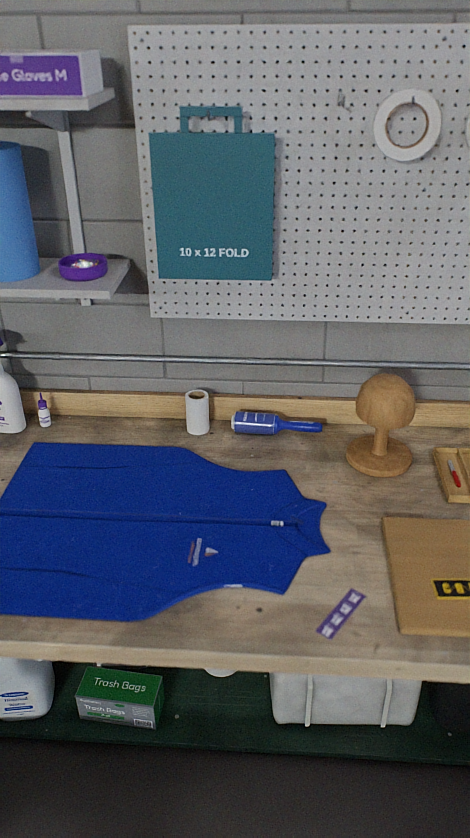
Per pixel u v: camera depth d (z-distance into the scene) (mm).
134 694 1769
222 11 1292
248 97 1342
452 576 1250
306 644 1134
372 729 1788
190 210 1405
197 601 1218
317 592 1235
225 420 1752
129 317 1644
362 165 1395
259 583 1243
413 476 1538
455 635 1145
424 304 1544
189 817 1770
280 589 1233
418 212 1437
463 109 1326
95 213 1514
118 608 1195
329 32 1298
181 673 1942
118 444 1659
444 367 1633
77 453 1612
